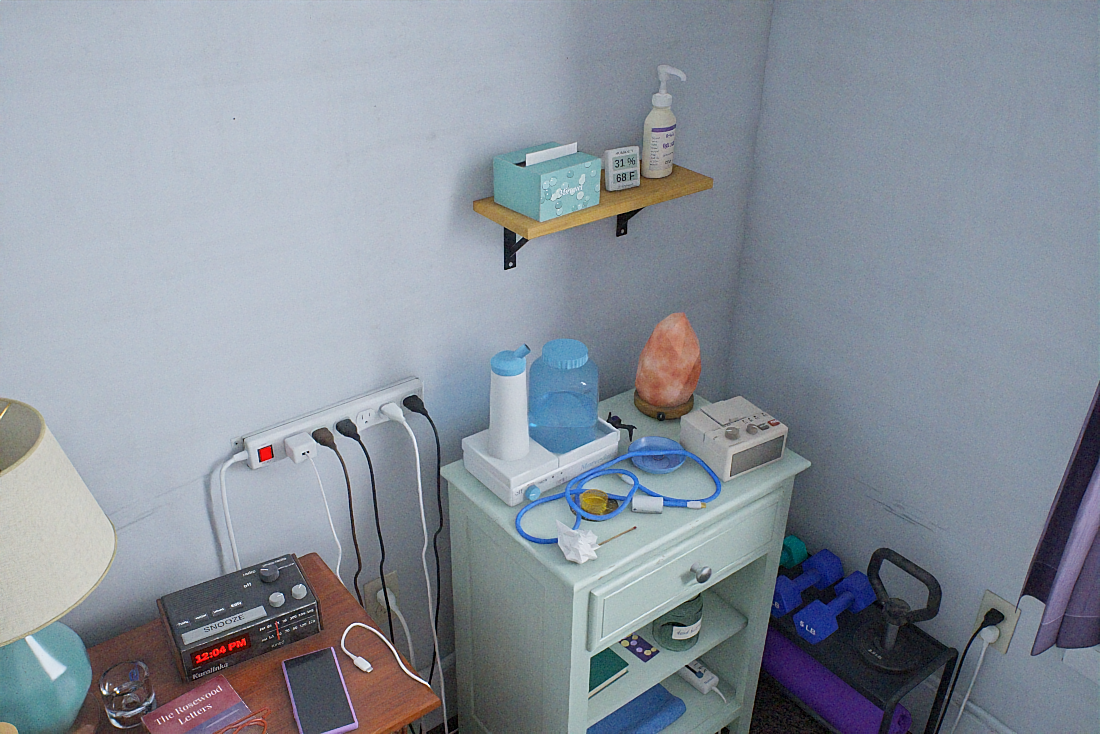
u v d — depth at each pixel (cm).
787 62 182.4
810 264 192.5
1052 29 143.1
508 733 180.0
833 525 208.9
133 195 123.5
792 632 192.4
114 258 125.3
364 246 147.8
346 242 145.6
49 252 120.0
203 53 121.5
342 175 140.5
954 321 170.7
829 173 182.4
